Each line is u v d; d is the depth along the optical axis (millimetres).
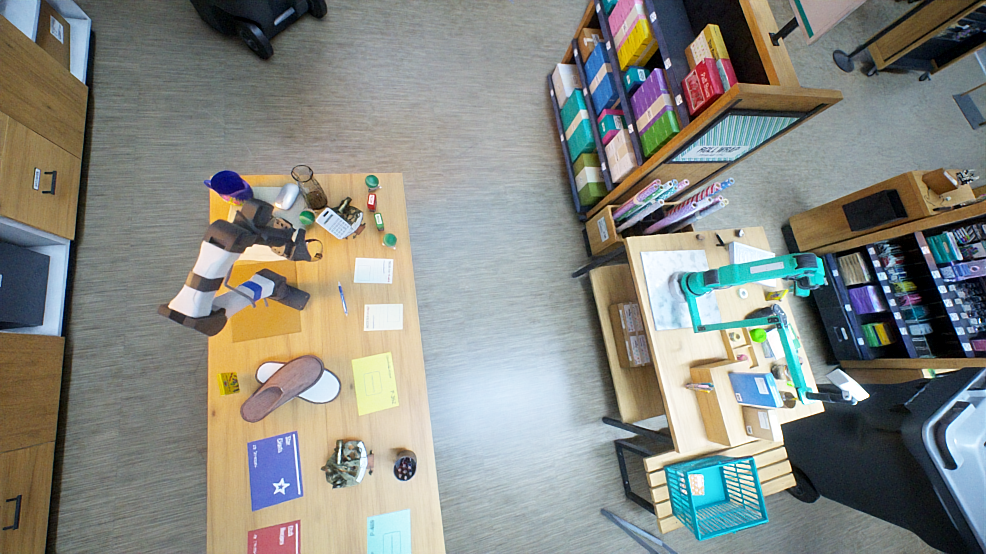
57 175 1740
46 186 1679
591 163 2441
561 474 2205
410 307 1344
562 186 2729
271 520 1084
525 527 2080
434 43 2752
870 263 2670
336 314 1272
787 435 2342
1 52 1545
